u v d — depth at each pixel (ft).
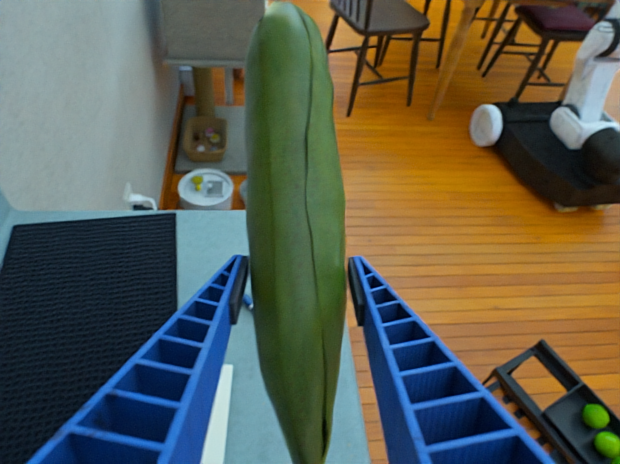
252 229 0.473
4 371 1.457
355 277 0.458
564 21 7.248
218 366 0.359
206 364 0.311
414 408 0.261
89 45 3.053
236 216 2.033
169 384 0.299
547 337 4.982
